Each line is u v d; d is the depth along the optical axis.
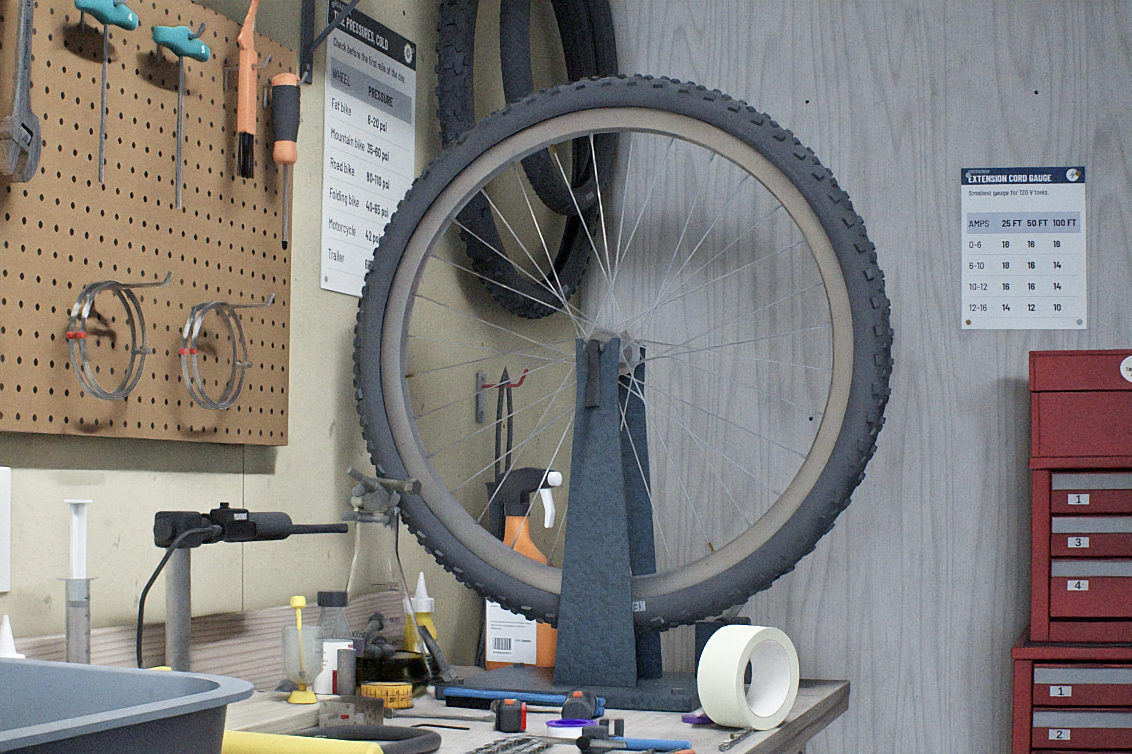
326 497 2.135
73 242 1.583
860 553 2.904
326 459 2.137
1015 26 2.867
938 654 2.846
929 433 2.877
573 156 2.998
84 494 1.637
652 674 2.019
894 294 2.913
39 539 1.564
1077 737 2.287
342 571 2.173
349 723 1.668
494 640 2.204
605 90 2.006
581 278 3.107
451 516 2.049
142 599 1.559
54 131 1.553
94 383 1.553
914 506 2.877
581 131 2.030
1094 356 2.365
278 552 2.012
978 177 2.873
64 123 1.568
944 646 2.843
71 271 1.579
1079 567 2.318
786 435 2.961
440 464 2.483
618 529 1.934
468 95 2.419
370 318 2.089
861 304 1.887
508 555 2.024
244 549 1.935
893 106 2.933
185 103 1.777
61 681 0.867
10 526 1.521
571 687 1.914
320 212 2.131
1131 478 2.302
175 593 1.626
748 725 1.675
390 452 2.070
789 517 1.911
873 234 2.932
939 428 2.872
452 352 2.532
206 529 1.620
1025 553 2.808
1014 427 2.828
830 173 1.928
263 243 1.938
